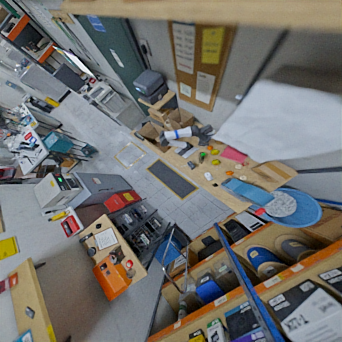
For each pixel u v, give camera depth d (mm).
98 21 669
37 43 1759
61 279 731
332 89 219
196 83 597
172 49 511
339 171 484
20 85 3010
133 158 2162
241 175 763
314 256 544
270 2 131
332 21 115
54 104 3478
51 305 625
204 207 1574
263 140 357
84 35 923
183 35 430
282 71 254
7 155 3580
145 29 518
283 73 253
